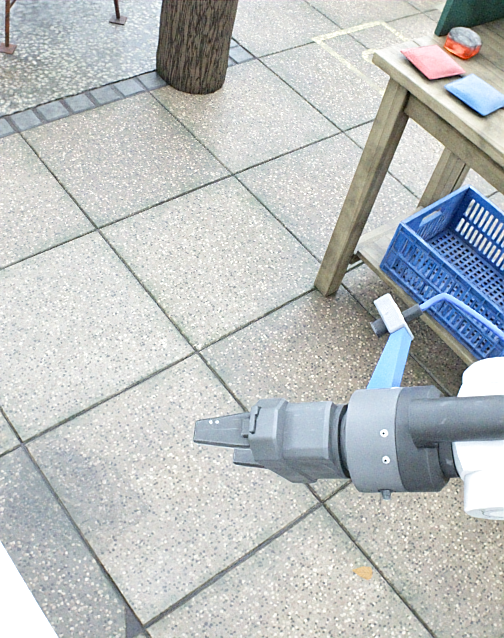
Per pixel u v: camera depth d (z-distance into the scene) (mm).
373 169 1709
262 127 2517
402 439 565
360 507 1691
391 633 1516
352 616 1527
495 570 1644
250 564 1564
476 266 1992
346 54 2915
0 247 1994
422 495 1737
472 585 1612
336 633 1499
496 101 1438
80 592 1466
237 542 1591
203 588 1520
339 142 2538
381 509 1697
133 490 1626
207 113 2515
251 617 1493
